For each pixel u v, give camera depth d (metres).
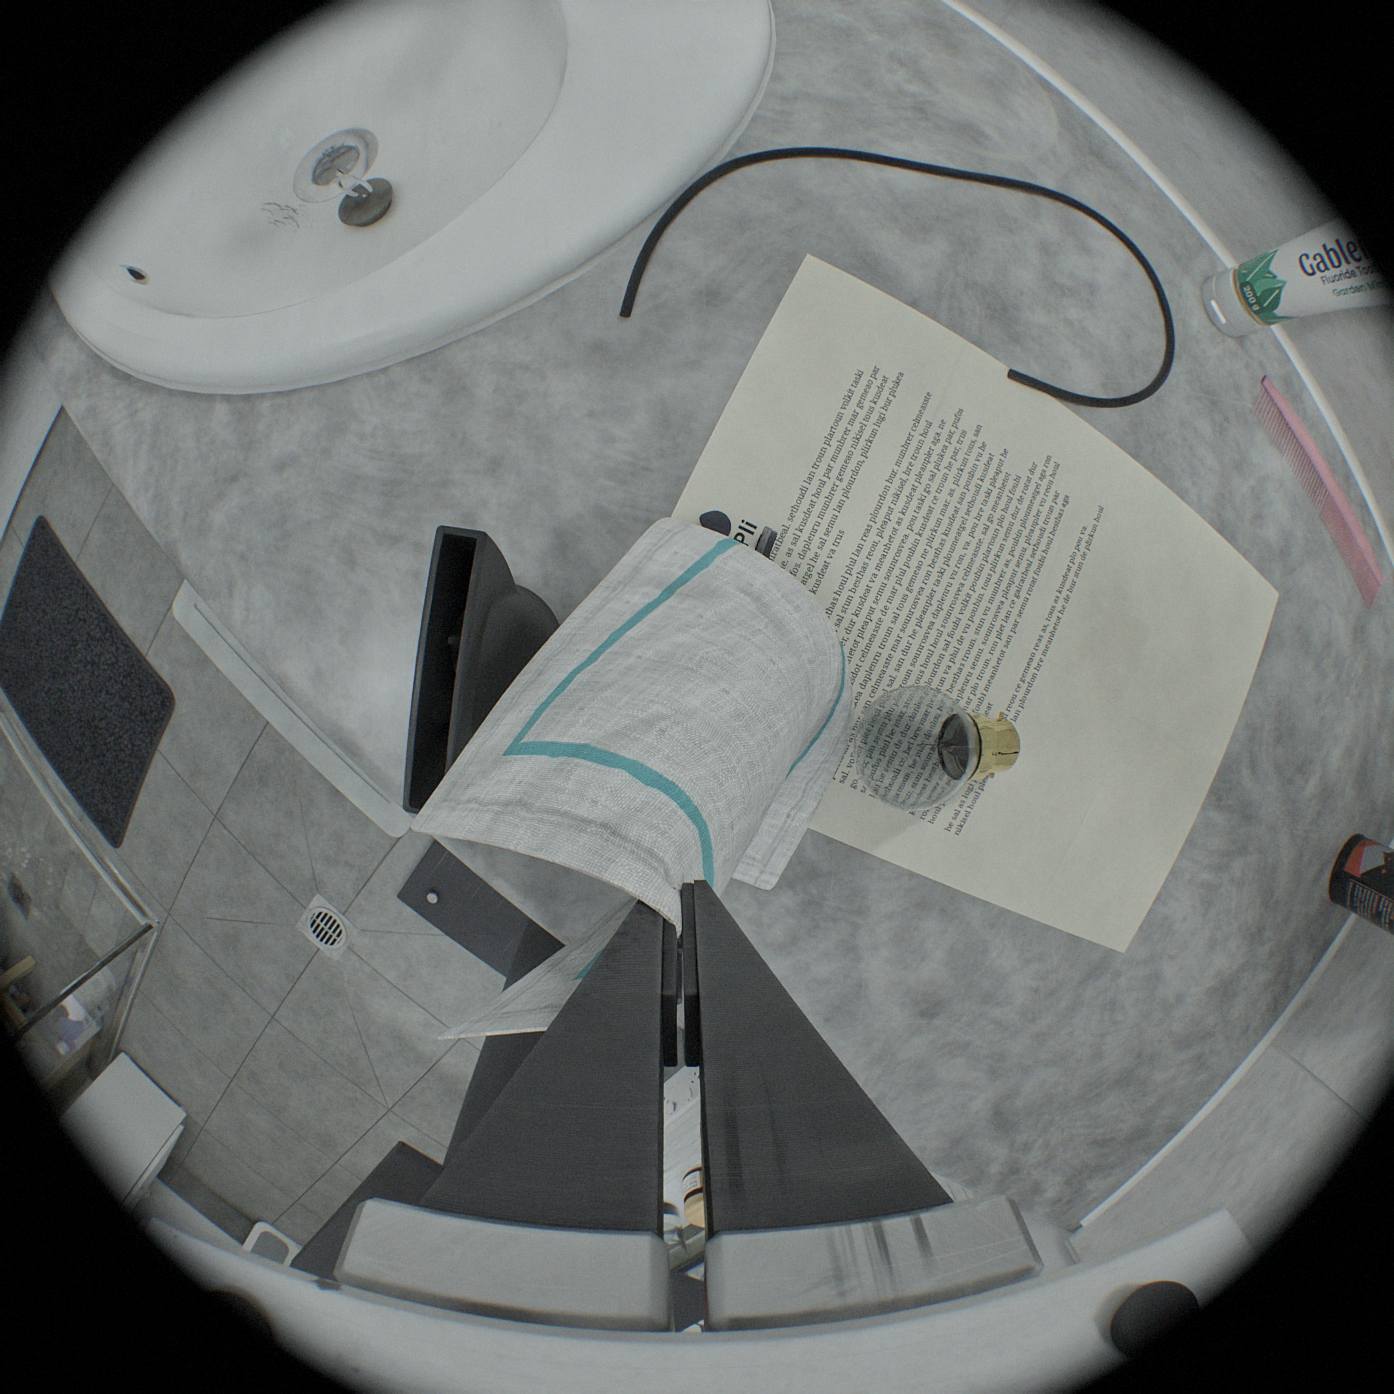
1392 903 0.255
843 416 0.259
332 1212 1.175
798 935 0.289
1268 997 0.329
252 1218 1.176
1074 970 0.305
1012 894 0.294
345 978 1.080
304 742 1.007
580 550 0.260
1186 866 0.303
